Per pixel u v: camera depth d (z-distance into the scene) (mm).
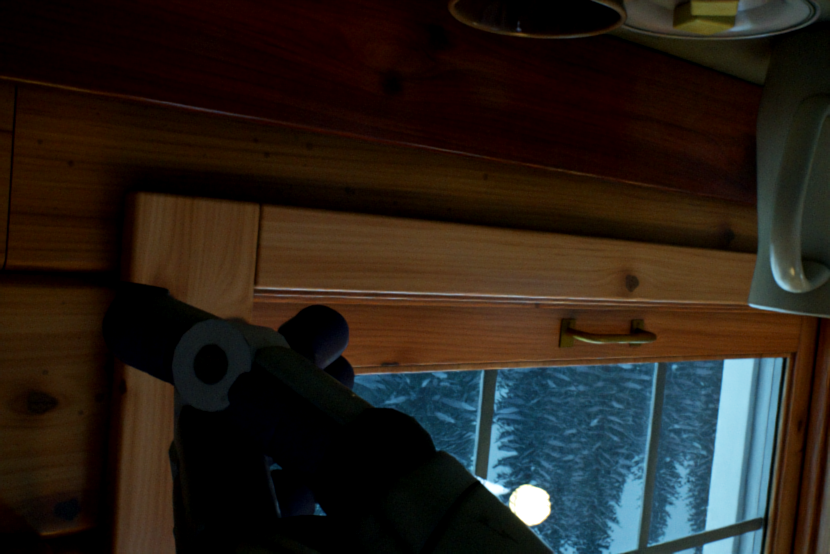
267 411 148
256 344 154
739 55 617
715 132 677
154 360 159
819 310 517
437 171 532
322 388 148
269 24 430
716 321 916
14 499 397
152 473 415
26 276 394
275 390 148
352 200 495
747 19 487
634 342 786
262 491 154
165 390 415
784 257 488
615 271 618
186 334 155
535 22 436
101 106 403
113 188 410
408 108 489
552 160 566
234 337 152
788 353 1027
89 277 412
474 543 131
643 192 660
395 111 484
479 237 533
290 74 441
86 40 377
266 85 433
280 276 449
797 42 529
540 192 590
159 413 415
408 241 499
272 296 558
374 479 139
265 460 165
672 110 640
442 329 678
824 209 515
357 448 140
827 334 1043
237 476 154
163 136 422
